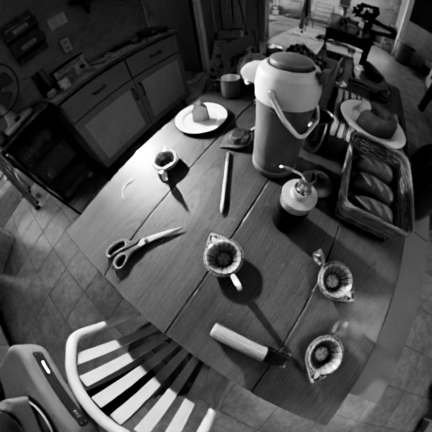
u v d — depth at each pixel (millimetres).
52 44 734
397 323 512
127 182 534
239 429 721
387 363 453
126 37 1161
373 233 379
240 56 1184
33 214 1573
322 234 410
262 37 2820
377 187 384
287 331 334
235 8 1816
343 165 474
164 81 1400
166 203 491
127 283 411
